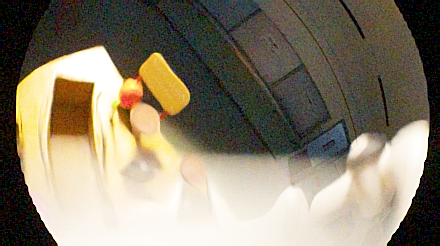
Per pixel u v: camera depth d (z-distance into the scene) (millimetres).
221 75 3299
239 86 3299
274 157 3739
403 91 919
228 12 2853
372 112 2550
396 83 1088
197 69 2926
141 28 2039
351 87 2548
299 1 2187
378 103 2088
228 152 2258
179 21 3000
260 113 3412
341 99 2766
